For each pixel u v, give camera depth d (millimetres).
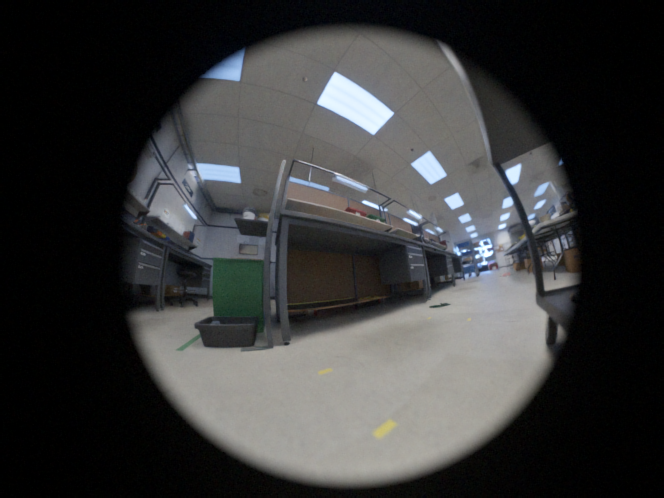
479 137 1474
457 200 3947
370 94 1174
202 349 382
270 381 324
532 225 4283
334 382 359
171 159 807
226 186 2490
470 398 158
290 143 1934
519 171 1797
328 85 1013
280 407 215
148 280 511
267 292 672
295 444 110
